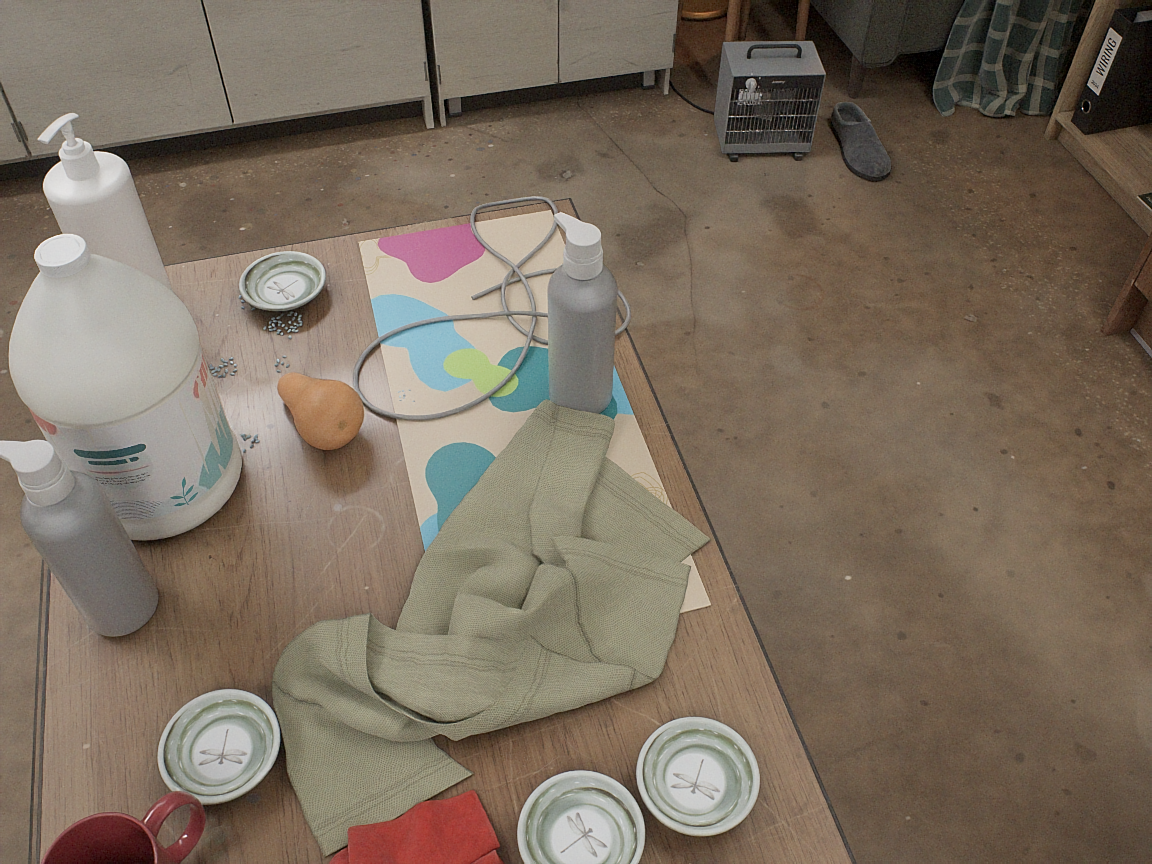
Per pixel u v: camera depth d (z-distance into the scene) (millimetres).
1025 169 2619
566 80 2675
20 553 1853
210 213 2467
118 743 861
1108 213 2512
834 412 2090
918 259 2391
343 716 861
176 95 2425
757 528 1909
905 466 2005
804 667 1732
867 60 2652
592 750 864
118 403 846
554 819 818
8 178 2543
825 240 2429
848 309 2281
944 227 2466
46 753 854
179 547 986
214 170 2575
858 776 1613
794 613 1797
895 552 1879
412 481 1037
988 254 2406
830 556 1872
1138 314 2212
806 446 2034
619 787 820
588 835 811
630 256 2383
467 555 962
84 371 828
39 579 1820
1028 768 1621
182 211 2472
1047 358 2194
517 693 871
